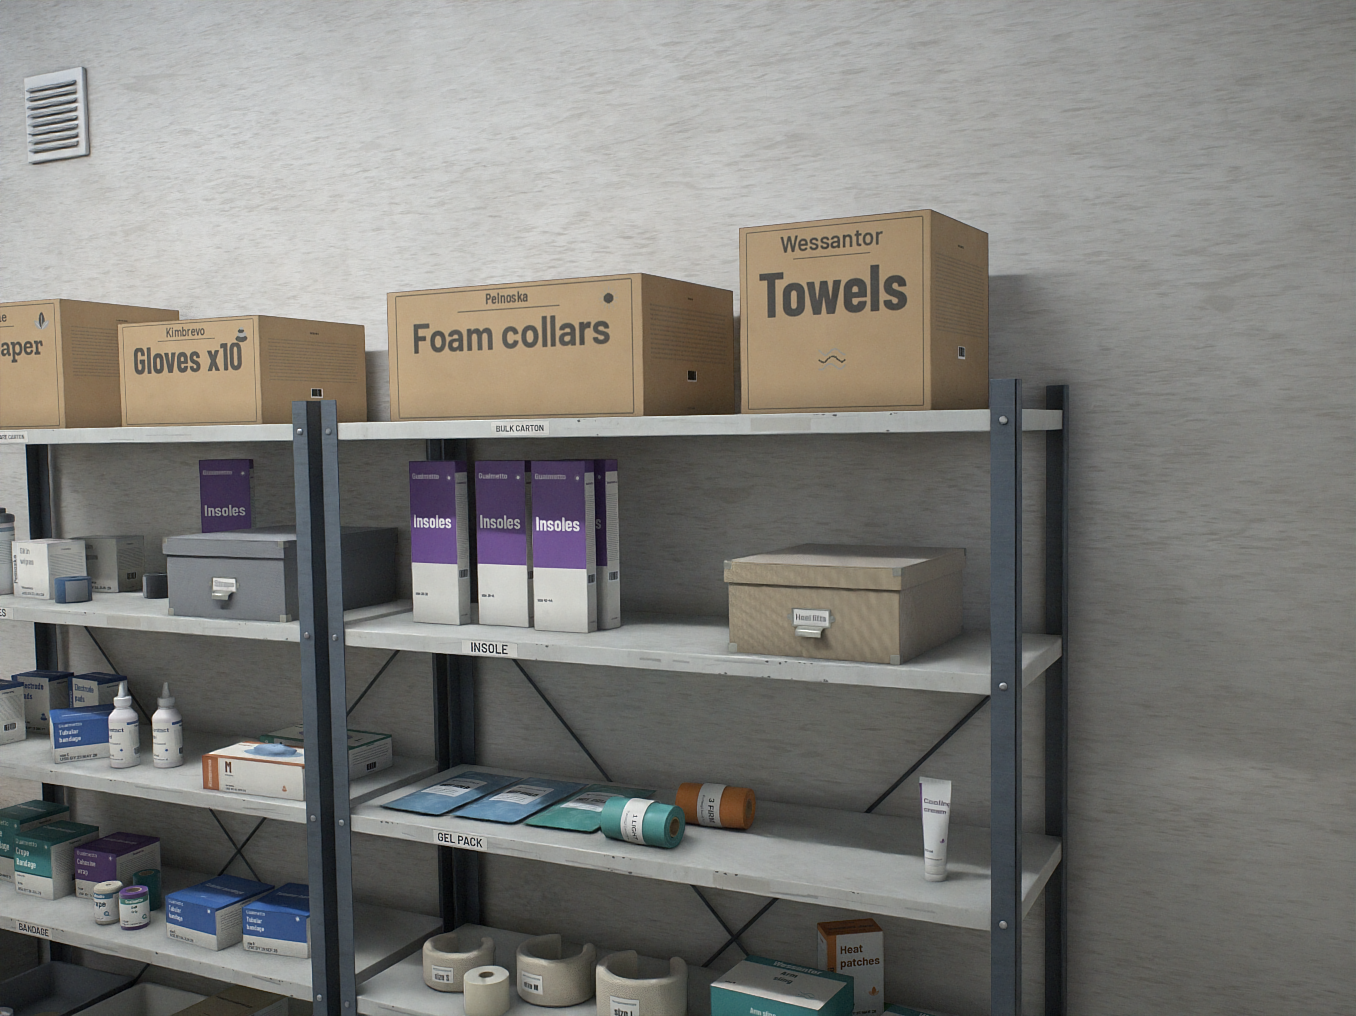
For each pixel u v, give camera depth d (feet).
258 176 9.280
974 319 6.571
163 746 8.679
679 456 7.934
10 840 9.675
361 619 7.975
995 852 5.880
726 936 8.005
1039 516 6.996
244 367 7.889
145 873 9.172
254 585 7.890
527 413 6.938
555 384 6.843
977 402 6.649
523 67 8.246
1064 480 6.745
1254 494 6.517
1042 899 7.123
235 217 9.402
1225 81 6.454
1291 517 6.449
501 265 8.416
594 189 8.075
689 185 7.786
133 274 9.896
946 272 6.176
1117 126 6.692
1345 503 6.339
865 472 7.414
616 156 7.992
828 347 6.251
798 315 6.317
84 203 10.081
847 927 7.269
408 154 8.686
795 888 6.346
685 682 8.017
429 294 7.186
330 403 7.427
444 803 7.631
